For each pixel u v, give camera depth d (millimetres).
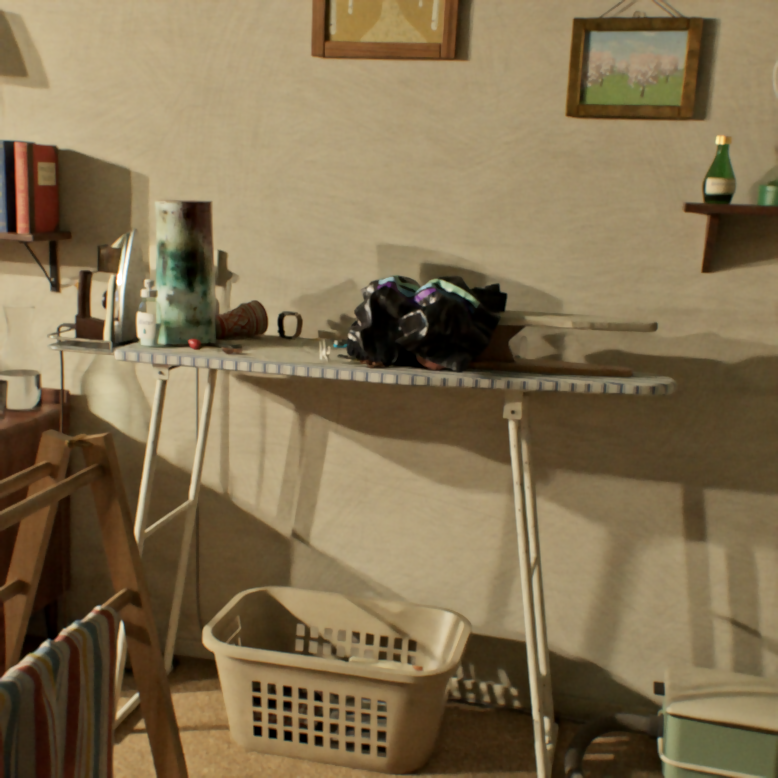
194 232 2316
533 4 2399
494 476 2597
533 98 2431
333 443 2681
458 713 2622
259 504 2756
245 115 2594
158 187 2677
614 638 2594
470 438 2596
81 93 2683
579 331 2492
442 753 2443
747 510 2472
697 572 2522
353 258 2590
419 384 2145
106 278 2750
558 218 2461
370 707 2381
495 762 2417
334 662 2284
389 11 2466
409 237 2549
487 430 2583
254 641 2637
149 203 2689
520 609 2638
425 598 2691
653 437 2493
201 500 2792
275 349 2362
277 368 2202
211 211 2350
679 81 2347
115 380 2792
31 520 1211
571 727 2584
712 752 2287
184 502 2804
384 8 2468
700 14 2324
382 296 2201
